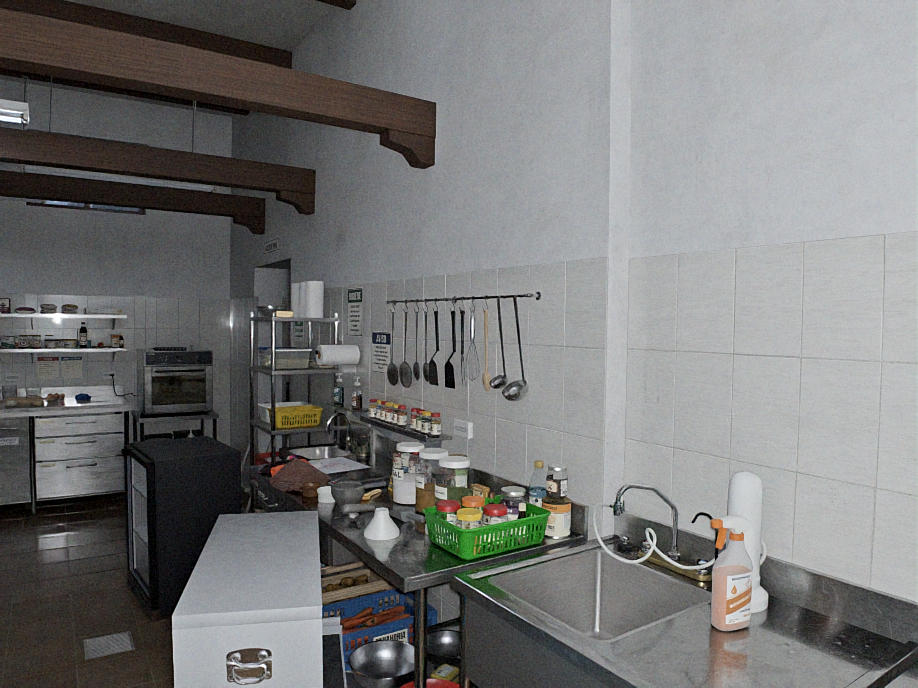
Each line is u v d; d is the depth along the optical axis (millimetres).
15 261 5297
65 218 5498
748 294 1744
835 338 1543
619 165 2075
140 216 5844
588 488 2137
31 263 5365
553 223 2282
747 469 1748
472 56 2706
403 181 3236
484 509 1955
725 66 1794
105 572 3870
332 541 2234
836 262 1539
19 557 4050
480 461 2670
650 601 1819
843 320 1526
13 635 3021
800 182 1617
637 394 2083
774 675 1252
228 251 6310
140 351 5541
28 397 5087
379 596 2870
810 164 1593
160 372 5375
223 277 6292
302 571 1281
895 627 1383
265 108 2568
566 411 2226
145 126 5834
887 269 1439
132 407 5861
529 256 2397
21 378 5350
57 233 5468
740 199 1764
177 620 1067
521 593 1818
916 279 1387
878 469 1457
